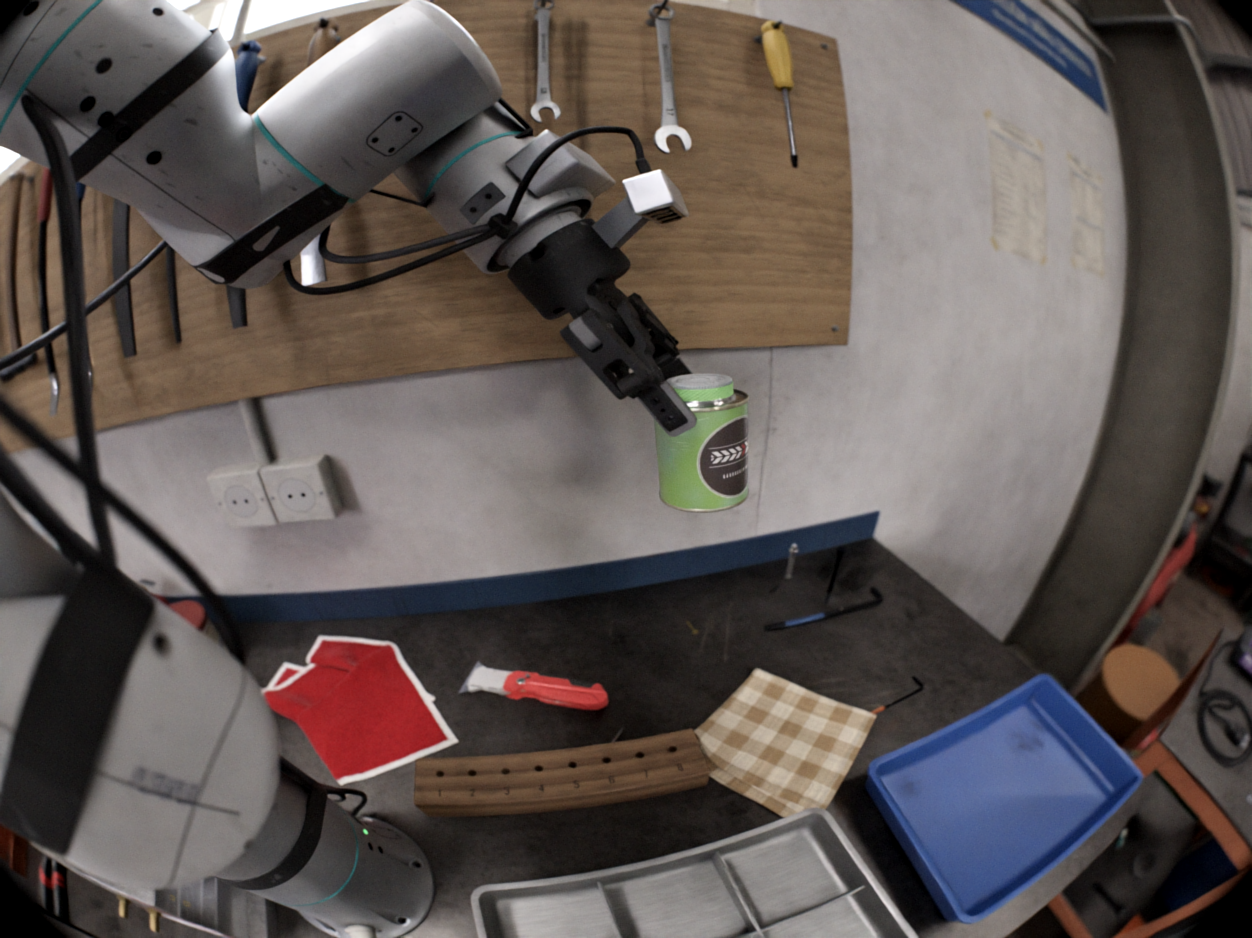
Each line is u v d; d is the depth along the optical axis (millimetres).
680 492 344
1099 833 169
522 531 622
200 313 369
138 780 55
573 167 245
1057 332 729
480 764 367
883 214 545
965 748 353
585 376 555
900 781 337
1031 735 336
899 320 622
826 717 436
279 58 266
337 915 160
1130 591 863
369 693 467
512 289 455
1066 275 676
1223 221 373
